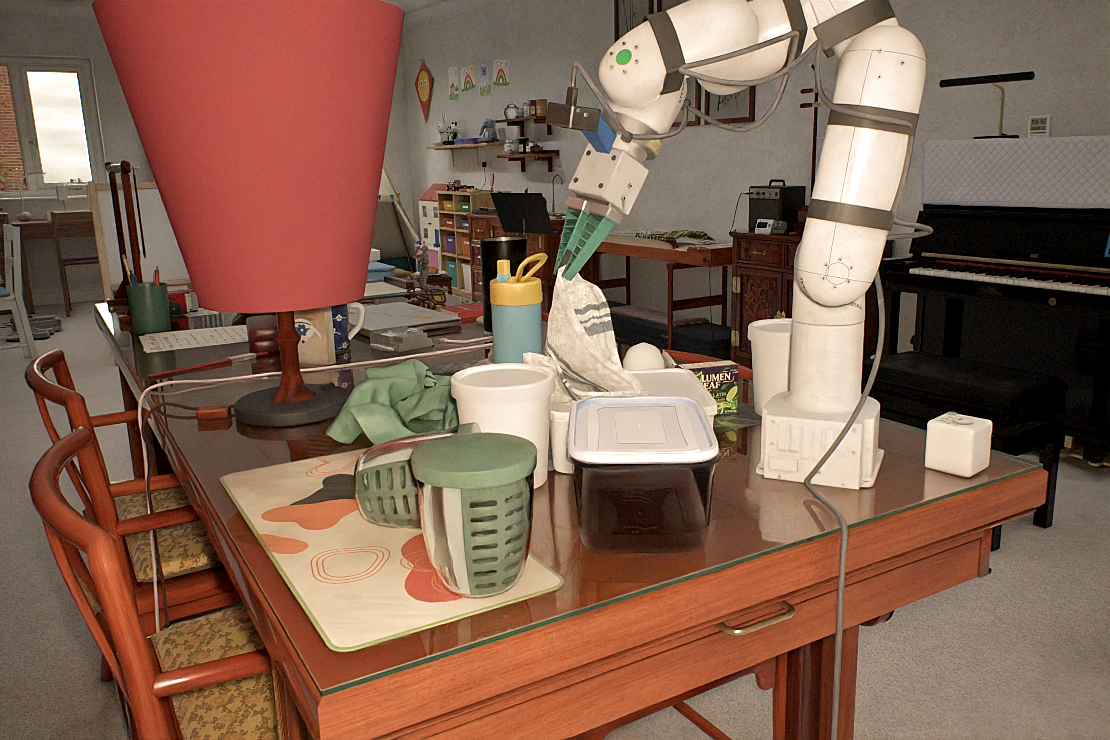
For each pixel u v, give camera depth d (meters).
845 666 1.305
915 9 4.118
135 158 8.318
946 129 4.063
